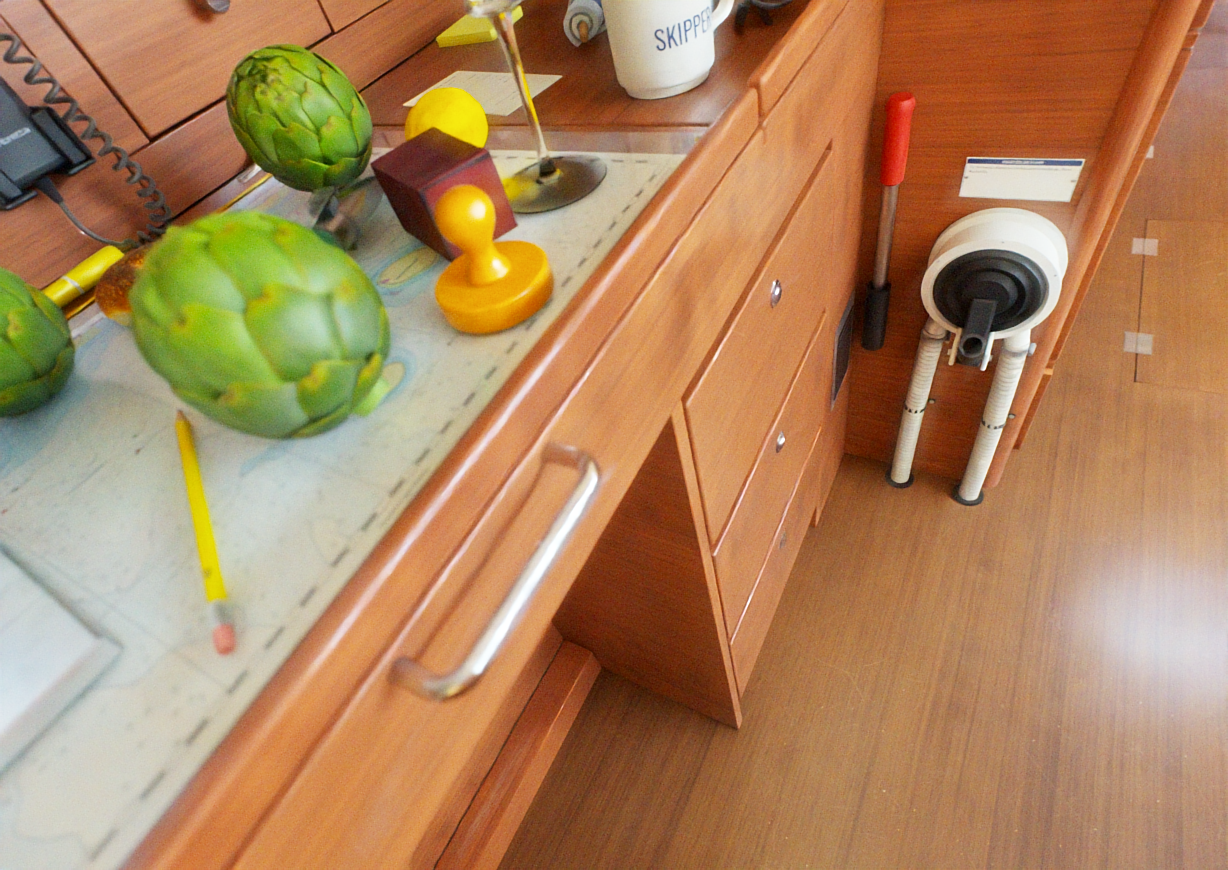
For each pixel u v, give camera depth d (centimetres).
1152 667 88.0
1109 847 77.0
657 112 47.8
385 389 30.0
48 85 47.1
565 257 37.2
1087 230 72.9
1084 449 111.8
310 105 43.1
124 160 46.8
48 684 23.3
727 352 48.3
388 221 45.8
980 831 80.6
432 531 23.5
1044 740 85.3
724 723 95.9
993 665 92.6
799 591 106.8
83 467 34.5
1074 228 73.5
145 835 17.7
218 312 23.8
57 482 34.1
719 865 84.4
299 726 20.1
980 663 93.2
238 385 24.8
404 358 34.3
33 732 23.1
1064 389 120.8
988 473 108.3
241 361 24.3
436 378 32.5
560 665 100.4
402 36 71.4
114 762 22.4
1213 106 167.7
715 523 56.5
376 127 59.8
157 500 31.3
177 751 22.1
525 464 27.7
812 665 98.5
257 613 25.3
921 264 86.2
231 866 19.3
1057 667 90.6
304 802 21.0
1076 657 90.9
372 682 22.5
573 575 34.9
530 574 24.2
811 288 67.0
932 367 93.0
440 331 35.2
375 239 44.4
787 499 82.9
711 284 42.2
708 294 42.2
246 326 24.2
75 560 29.7
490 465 25.6
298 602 25.2
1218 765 79.8
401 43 71.5
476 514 25.6
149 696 23.9
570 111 51.7
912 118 73.2
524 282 32.8
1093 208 70.9
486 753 90.5
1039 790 82.0
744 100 39.6
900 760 87.5
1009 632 95.0
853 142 69.0
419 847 81.4
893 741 89.2
